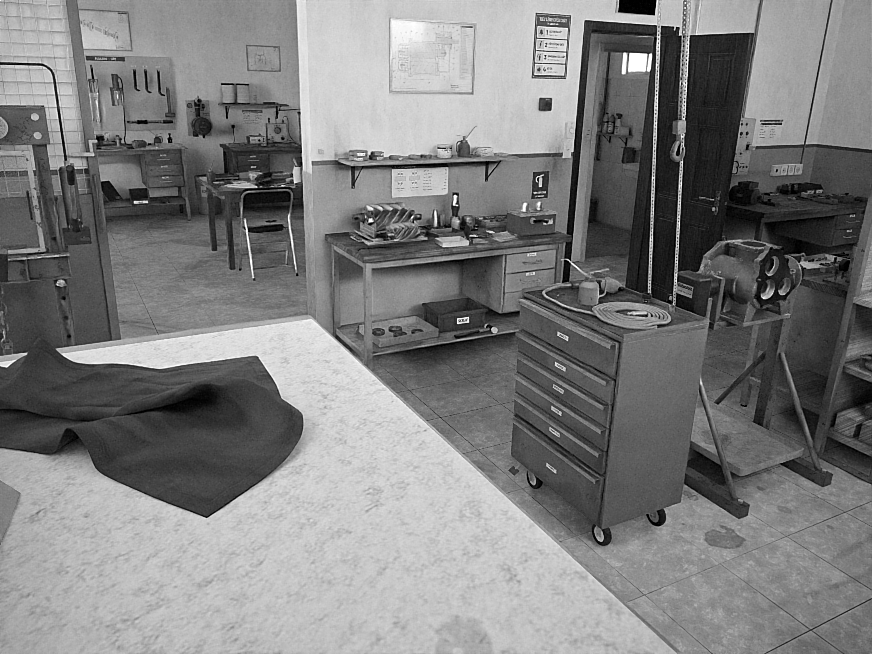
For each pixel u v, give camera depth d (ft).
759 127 20.262
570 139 17.282
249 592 1.095
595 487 9.130
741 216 18.751
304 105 14.317
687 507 10.533
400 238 13.682
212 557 1.171
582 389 9.100
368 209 14.534
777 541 9.811
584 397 8.961
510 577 1.144
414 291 16.484
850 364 11.637
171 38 28.524
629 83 28.116
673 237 18.382
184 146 28.543
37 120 10.445
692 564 9.299
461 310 16.416
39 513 1.273
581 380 9.085
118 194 28.827
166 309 18.426
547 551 1.209
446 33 14.942
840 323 11.391
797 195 20.931
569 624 1.049
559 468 9.777
